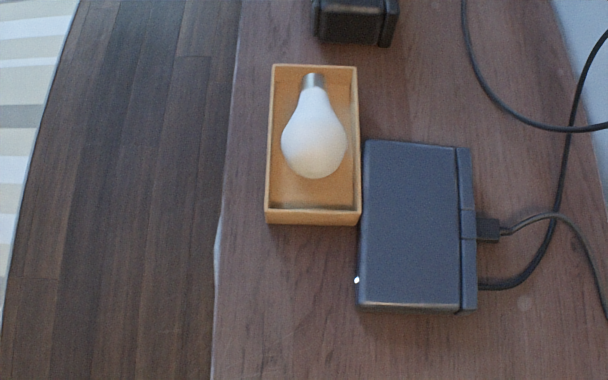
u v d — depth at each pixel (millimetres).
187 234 925
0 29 1118
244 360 404
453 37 548
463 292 401
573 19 581
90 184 959
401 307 397
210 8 1147
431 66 529
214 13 1141
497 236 430
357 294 409
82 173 968
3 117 1011
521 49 547
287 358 406
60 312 853
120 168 975
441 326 419
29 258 891
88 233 918
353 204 459
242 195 464
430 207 430
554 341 412
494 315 423
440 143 491
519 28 560
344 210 457
